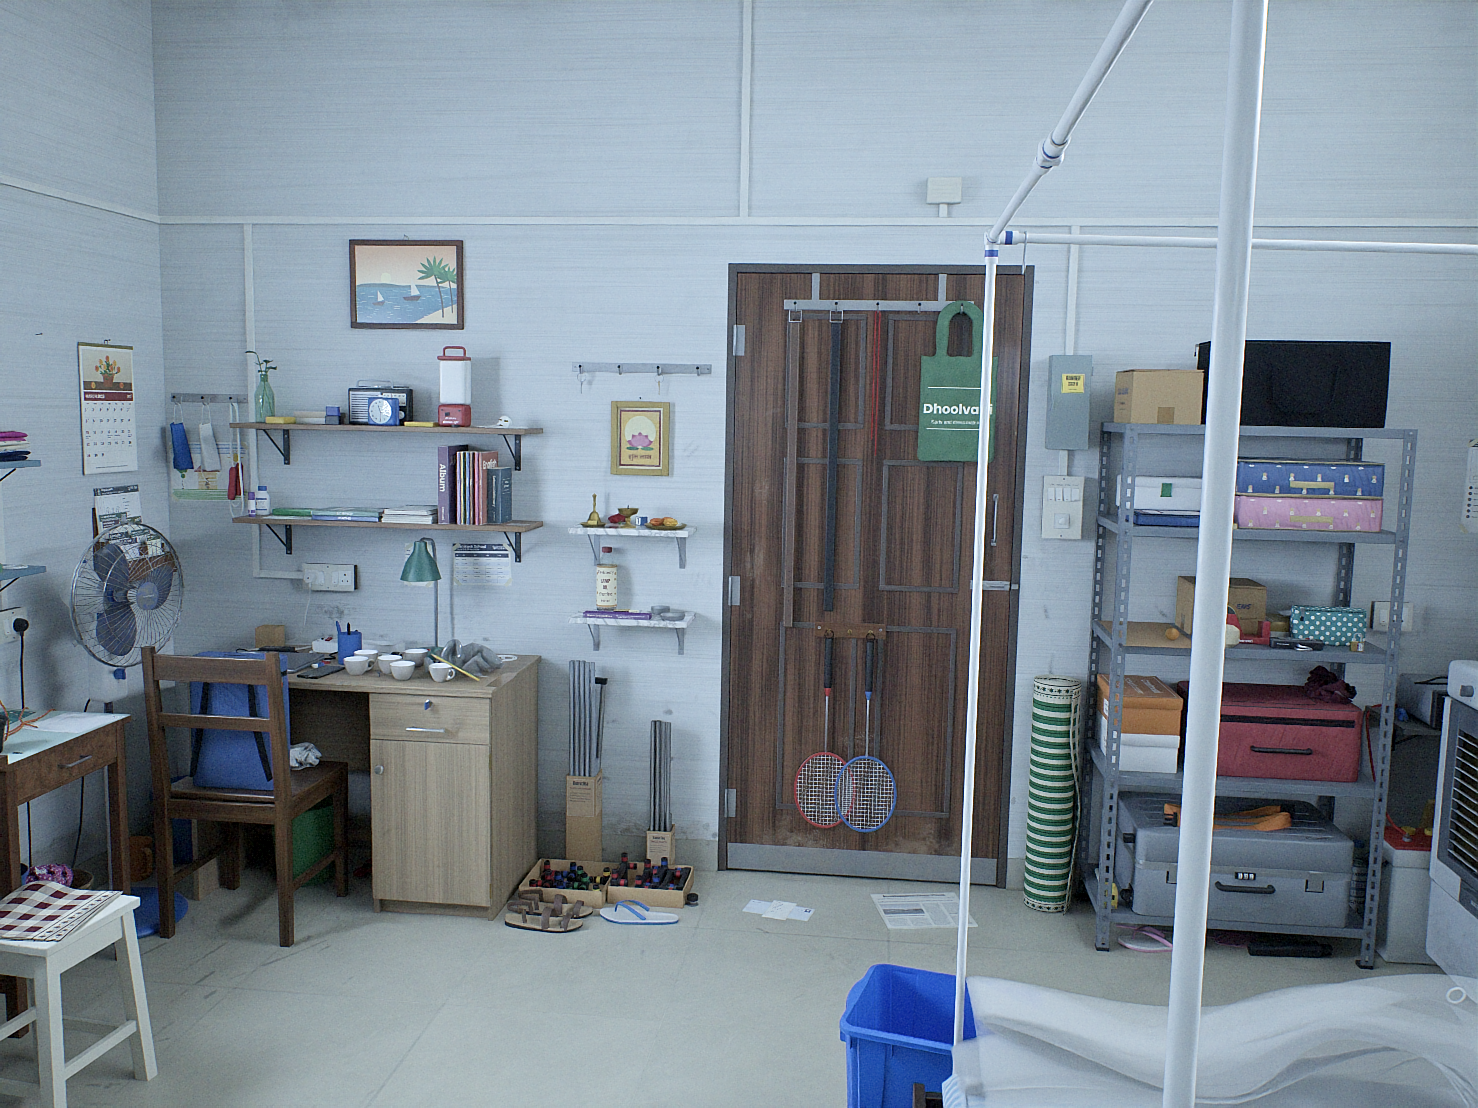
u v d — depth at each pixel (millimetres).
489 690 3758
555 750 4351
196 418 4368
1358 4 3772
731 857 4320
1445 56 3760
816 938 3796
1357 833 4057
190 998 3341
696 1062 3066
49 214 3745
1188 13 3832
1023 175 3944
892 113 3970
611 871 4228
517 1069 3018
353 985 3434
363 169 4195
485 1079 2971
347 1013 3277
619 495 4219
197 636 4463
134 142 4151
